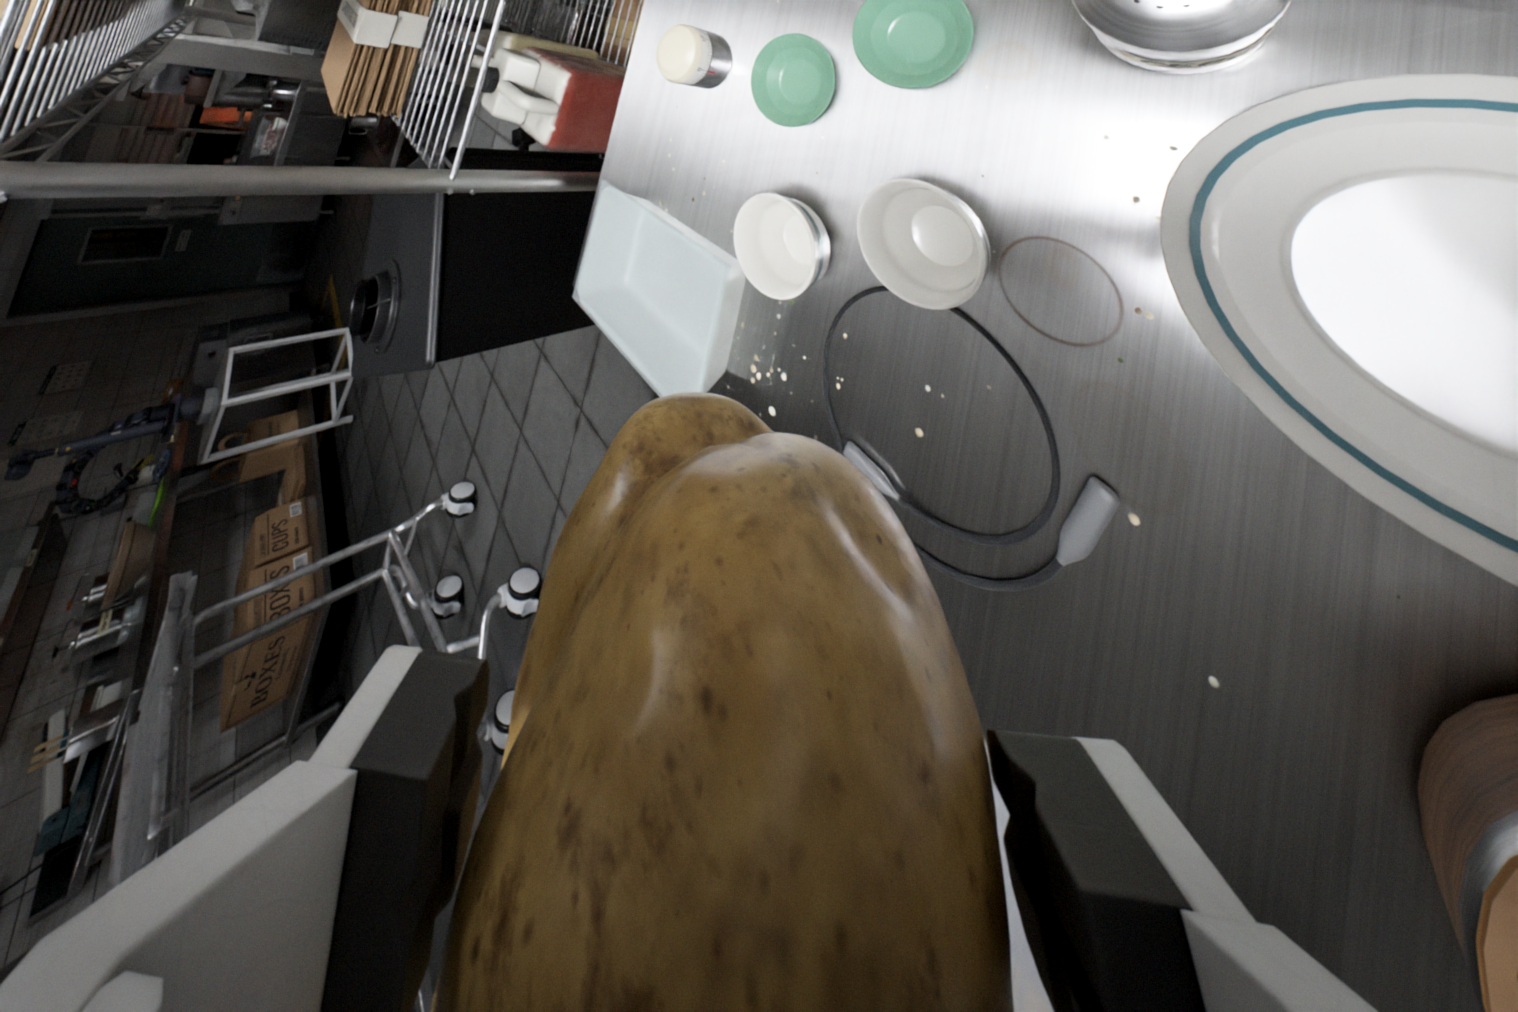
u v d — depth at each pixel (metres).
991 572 0.265
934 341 0.309
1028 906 0.051
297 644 2.183
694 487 0.069
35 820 1.833
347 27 0.734
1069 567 0.245
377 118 3.593
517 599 1.475
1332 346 0.204
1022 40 0.314
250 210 4.281
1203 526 0.218
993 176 0.308
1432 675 0.175
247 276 4.849
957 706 0.055
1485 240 0.186
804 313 0.374
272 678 2.133
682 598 0.057
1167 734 0.212
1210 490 0.219
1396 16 0.214
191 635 1.406
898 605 0.060
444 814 0.056
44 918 1.662
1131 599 0.228
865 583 0.059
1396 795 0.175
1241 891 0.191
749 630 0.053
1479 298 0.184
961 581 0.272
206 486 3.084
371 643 2.225
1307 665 0.193
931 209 0.325
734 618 0.054
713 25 0.523
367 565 2.444
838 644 0.053
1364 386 0.195
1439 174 0.196
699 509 0.066
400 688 0.060
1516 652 0.166
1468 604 0.174
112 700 1.904
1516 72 0.191
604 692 0.055
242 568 2.495
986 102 0.320
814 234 0.338
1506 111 0.184
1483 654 0.170
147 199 4.297
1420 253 0.195
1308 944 0.180
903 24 0.369
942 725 0.052
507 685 1.539
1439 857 0.154
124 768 1.286
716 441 0.092
